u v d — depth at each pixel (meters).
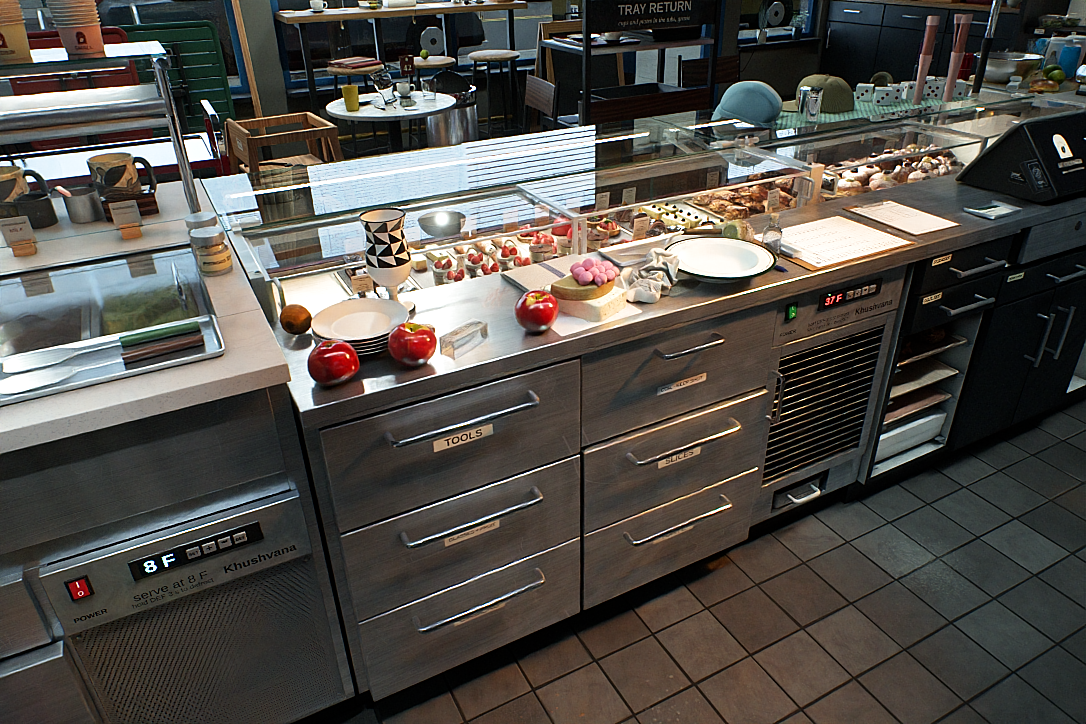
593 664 1.697
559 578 1.601
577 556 1.599
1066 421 2.492
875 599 1.847
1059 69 3.000
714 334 1.513
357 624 1.399
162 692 1.288
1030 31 5.139
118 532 1.138
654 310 1.429
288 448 1.213
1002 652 1.707
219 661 1.316
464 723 1.579
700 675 1.668
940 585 1.883
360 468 1.247
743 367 1.609
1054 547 1.990
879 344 1.830
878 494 2.188
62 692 1.163
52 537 1.076
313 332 1.288
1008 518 2.091
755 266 1.517
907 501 2.160
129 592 1.164
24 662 1.126
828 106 2.503
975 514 2.107
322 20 4.583
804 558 1.972
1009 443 2.395
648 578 1.750
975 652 1.707
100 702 1.240
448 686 1.657
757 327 1.576
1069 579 1.894
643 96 3.789
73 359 1.115
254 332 1.190
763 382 1.662
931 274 1.771
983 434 2.232
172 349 1.120
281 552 1.265
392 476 1.284
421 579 1.416
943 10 5.795
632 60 6.096
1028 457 2.331
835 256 1.636
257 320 1.227
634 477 1.578
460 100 4.183
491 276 1.585
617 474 1.549
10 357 1.110
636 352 1.443
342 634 1.530
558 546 1.558
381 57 4.890
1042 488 2.199
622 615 1.818
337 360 1.174
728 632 1.771
